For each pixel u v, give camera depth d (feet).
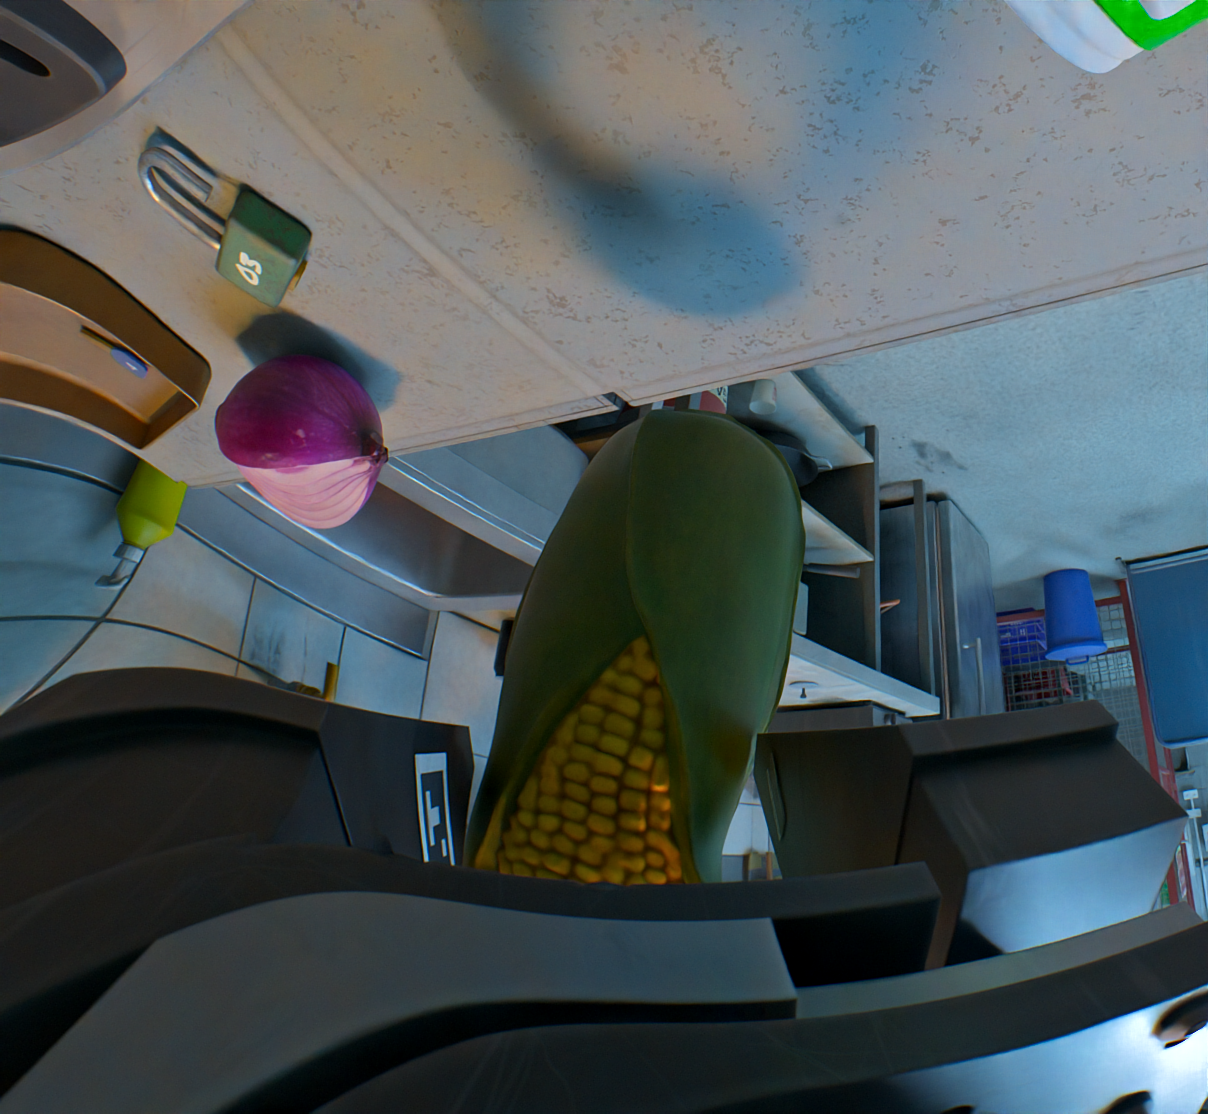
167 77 0.476
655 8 0.518
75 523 1.919
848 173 0.653
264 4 0.457
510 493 2.911
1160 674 10.247
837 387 7.048
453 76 0.540
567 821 0.332
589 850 0.324
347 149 0.578
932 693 7.073
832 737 0.301
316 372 0.739
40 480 1.867
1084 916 0.201
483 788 0.348
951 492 9.018
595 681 0.390
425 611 3.787
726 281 0.750
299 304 0.729
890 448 8.043
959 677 7.459
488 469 3.071
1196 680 10.035
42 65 0.365
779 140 0.620
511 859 0.313
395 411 0.910
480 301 0.747
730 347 0.835
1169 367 7.202
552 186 0.636
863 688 5.738
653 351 0.833
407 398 0.885
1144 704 10.938
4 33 0.337
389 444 0.999
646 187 0.647
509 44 0.525
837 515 7.143
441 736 0.303
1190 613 10.682
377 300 0.734
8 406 1.831
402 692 3.399
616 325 0.792
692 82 0.569
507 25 0.513
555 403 0.906
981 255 0.747
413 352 0.809
